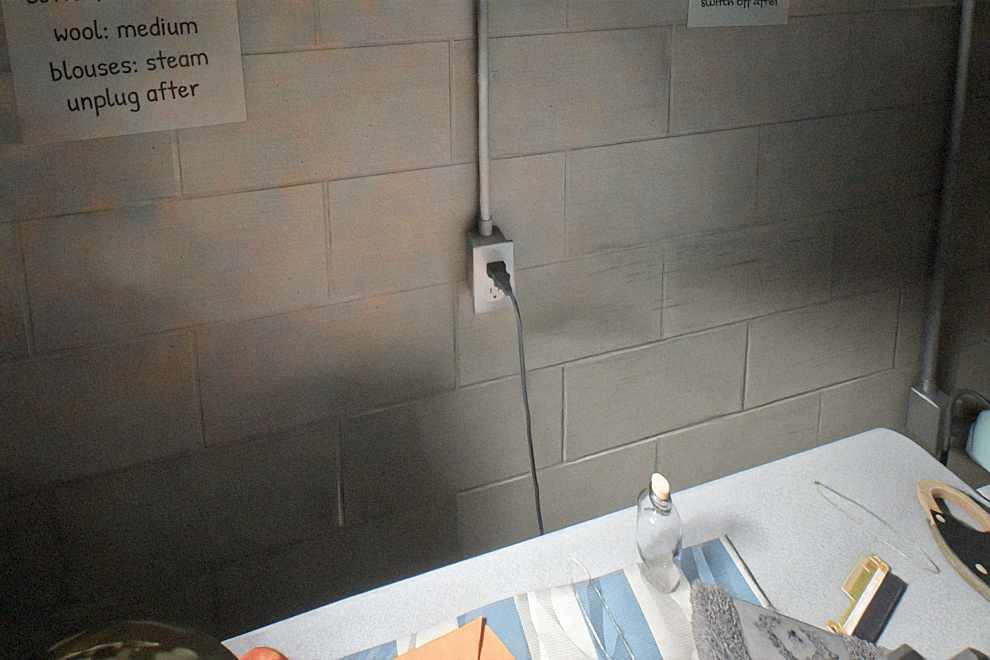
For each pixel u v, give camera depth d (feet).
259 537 2.076
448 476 2.260
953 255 2.900
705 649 1.113
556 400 2.352
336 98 1.941
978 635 1.217
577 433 2.404
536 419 2.338
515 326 2.252
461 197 2.116
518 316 1.759
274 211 1.935
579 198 2.255
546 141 2.181
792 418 2.740
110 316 1.836
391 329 2.109
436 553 2.292
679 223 2.404
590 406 2.404
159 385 1.907
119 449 1.899
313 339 2.032
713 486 1.575
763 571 1.355
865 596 1.289
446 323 2.168
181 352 1.912
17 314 1.761
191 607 2.040
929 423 2.849
